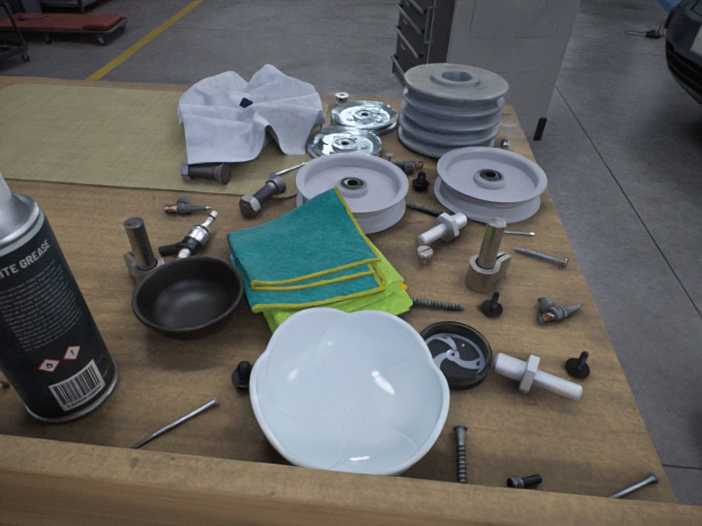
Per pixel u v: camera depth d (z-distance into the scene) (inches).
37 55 135.77
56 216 20.91
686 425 51.84
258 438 13.33
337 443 12.89
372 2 190.73
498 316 17.04
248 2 186.24
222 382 14.68
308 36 154.49
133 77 124.42
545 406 14.31
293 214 19.58
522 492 9.23
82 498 9.91
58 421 13.41
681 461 48.72
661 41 160.87
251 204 20.62
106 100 30.12
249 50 142.67
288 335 14.39
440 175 22.02
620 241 76.40
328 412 13.61
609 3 200.70
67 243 19.54
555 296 17.87
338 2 189.41
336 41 151.18
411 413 13.47
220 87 29.34
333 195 19.49
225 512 9.66
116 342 15.75
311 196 20.30
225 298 16.76
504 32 76.47
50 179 22.99
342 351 15.00
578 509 9.01
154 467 9.43
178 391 14.40
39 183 22.88
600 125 109.06
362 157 23.09
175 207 21.02
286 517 9.53
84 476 9.27
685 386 55.69
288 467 9.51
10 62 131.12
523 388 14.11
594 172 92.81
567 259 18.89
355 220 19.07
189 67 130.79
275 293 16.09
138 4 180.65
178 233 20.20
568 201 84.82
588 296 17.91
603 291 67.55
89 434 13.28
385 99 31.46
